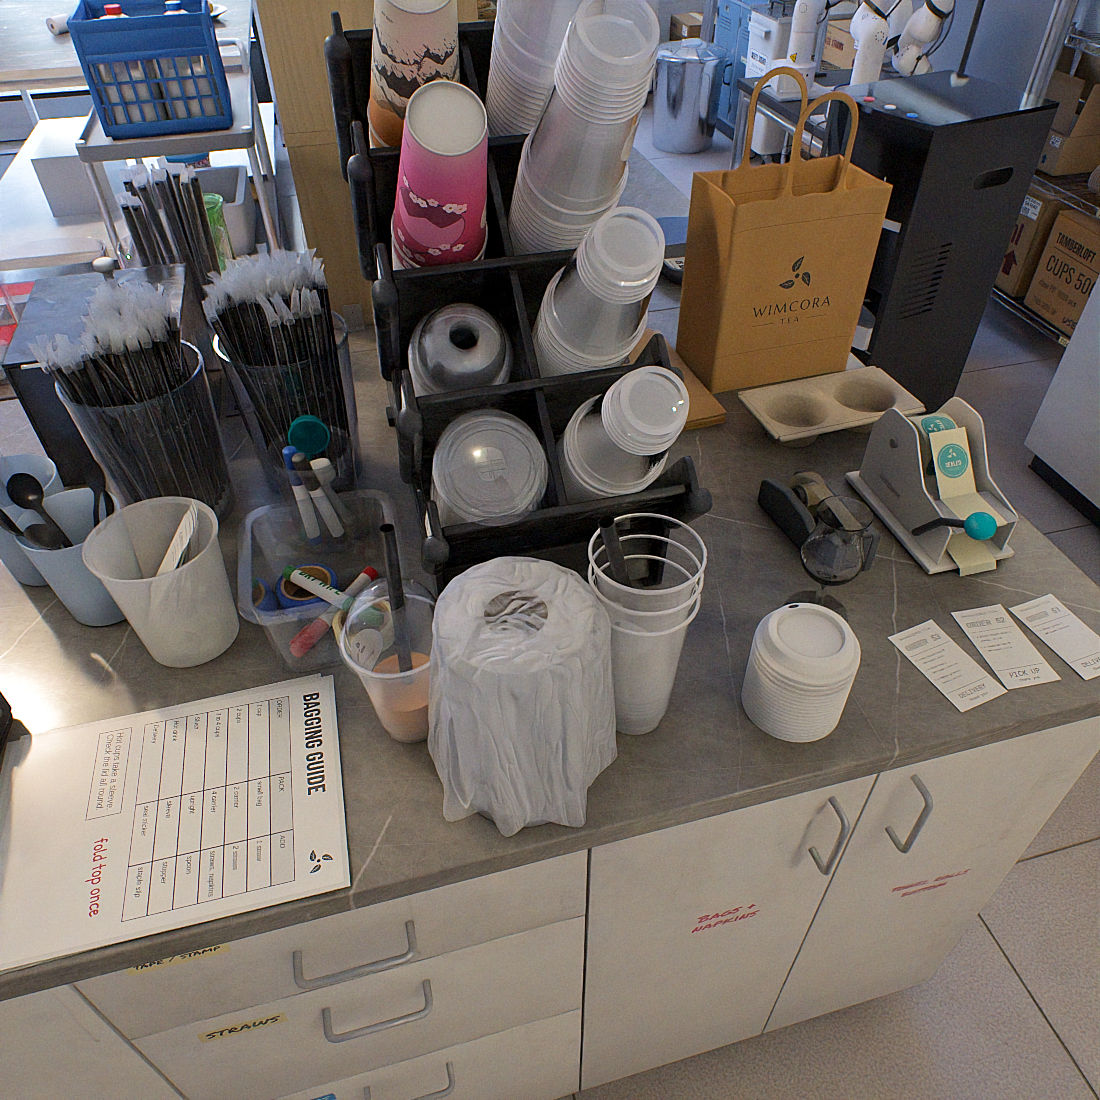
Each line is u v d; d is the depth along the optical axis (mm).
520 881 791
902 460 970
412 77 705
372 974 837
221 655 871
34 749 785
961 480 953
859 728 798
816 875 971
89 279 1116
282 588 901
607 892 855
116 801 745
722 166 4582
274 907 676
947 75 1965
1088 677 839
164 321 886
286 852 708
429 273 760
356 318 1373
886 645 874
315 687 836
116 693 836
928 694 827
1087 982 1493
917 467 945
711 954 1049
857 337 2029
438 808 740
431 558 712
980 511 932
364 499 1056
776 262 1122
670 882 879
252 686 841
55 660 867
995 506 939
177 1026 804
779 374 1245
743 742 788
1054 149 2821
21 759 777
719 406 1175
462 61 814
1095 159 2846
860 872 1001
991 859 1091
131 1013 760
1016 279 3040
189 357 1046
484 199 720
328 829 723
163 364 878
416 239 742
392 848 713
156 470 940
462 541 778
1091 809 1740
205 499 995
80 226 3454
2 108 4829
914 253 1883
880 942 1195
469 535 751
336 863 700
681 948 1009
